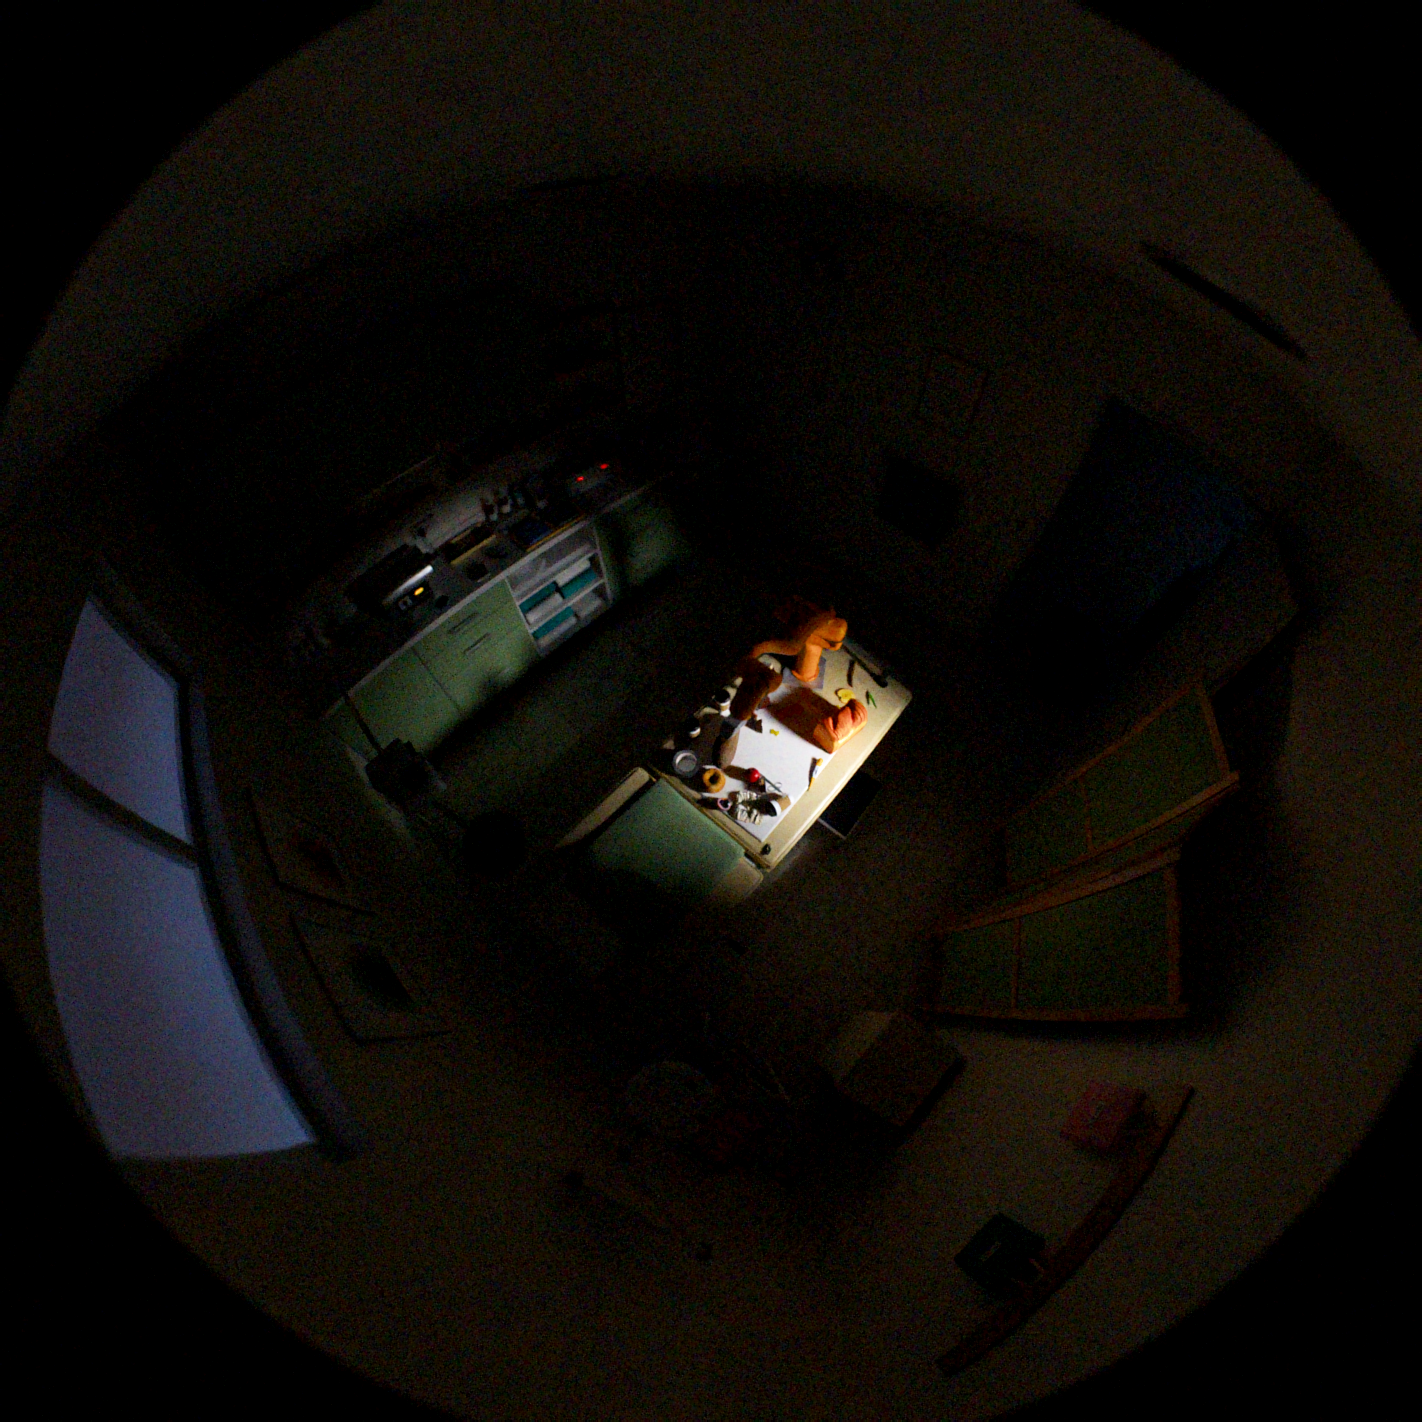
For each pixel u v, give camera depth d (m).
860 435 2.635
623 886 1.556
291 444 1.130
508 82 0.094
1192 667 1.366
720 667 2.398
